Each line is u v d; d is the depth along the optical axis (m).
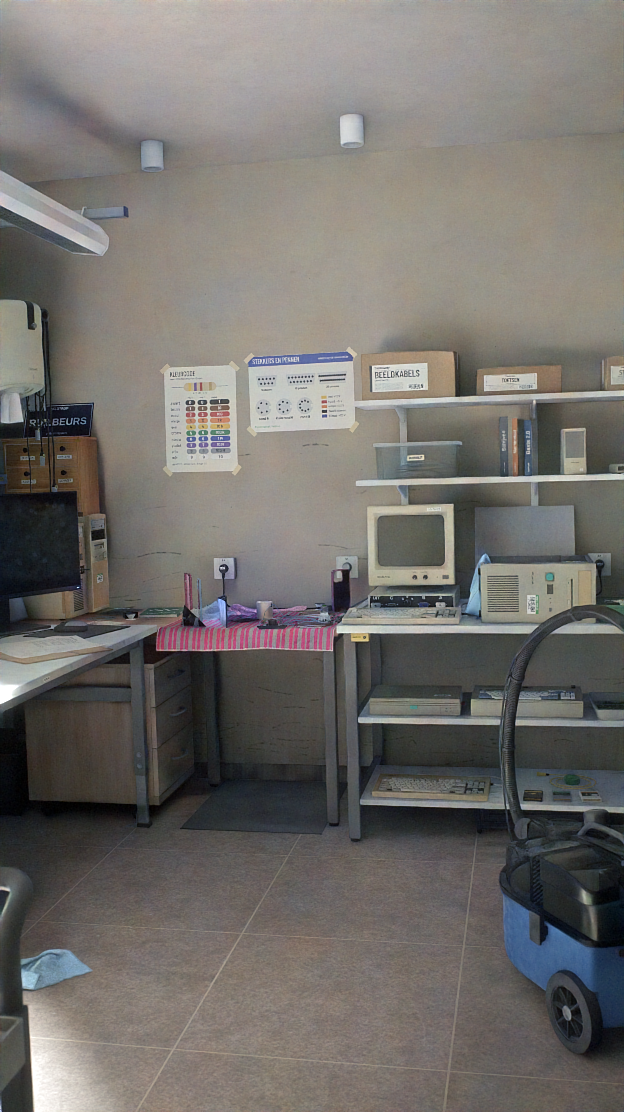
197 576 4.390
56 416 4.427
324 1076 2.226
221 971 2.713
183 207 4.272
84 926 3.007
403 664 4.257
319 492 4.264
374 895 3.171
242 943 2.872
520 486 4.111
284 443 4.274
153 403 4.364
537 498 4.088
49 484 4.263
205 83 3.328
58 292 4.402
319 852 3.543
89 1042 2.387
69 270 4.385
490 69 3.275
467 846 3.558
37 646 3.375
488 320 4.082
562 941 2.321
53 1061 2.311
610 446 4.035
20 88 3.319
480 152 4.035
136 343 4.357
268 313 4.242
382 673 4.276
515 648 4.167
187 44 3.018
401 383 3.898
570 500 4.080
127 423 4.393
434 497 4.178
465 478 3.869
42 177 4.321
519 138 3.984
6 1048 0.949
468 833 3.683
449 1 2.783
